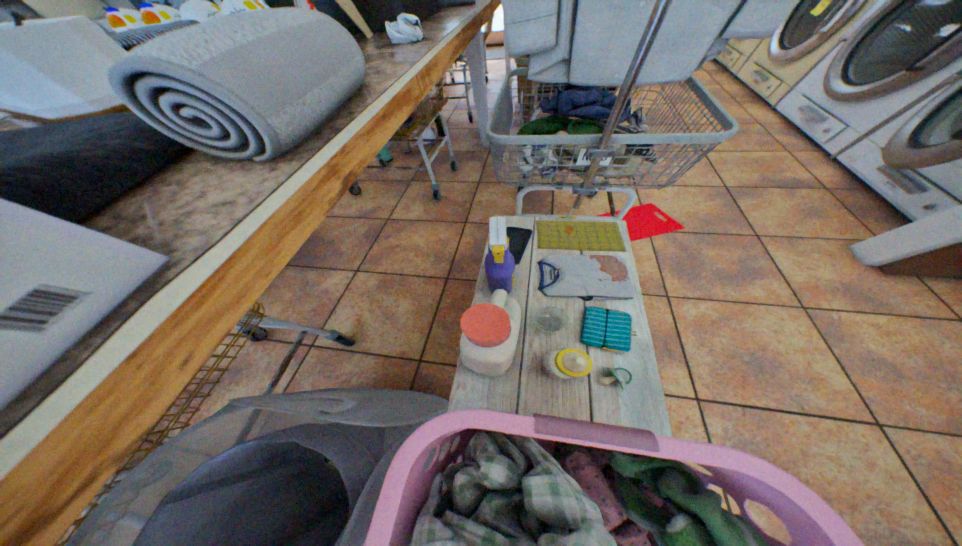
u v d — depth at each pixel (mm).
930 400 719
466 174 1626
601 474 277
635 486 257
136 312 120
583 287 550
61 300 105
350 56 249
